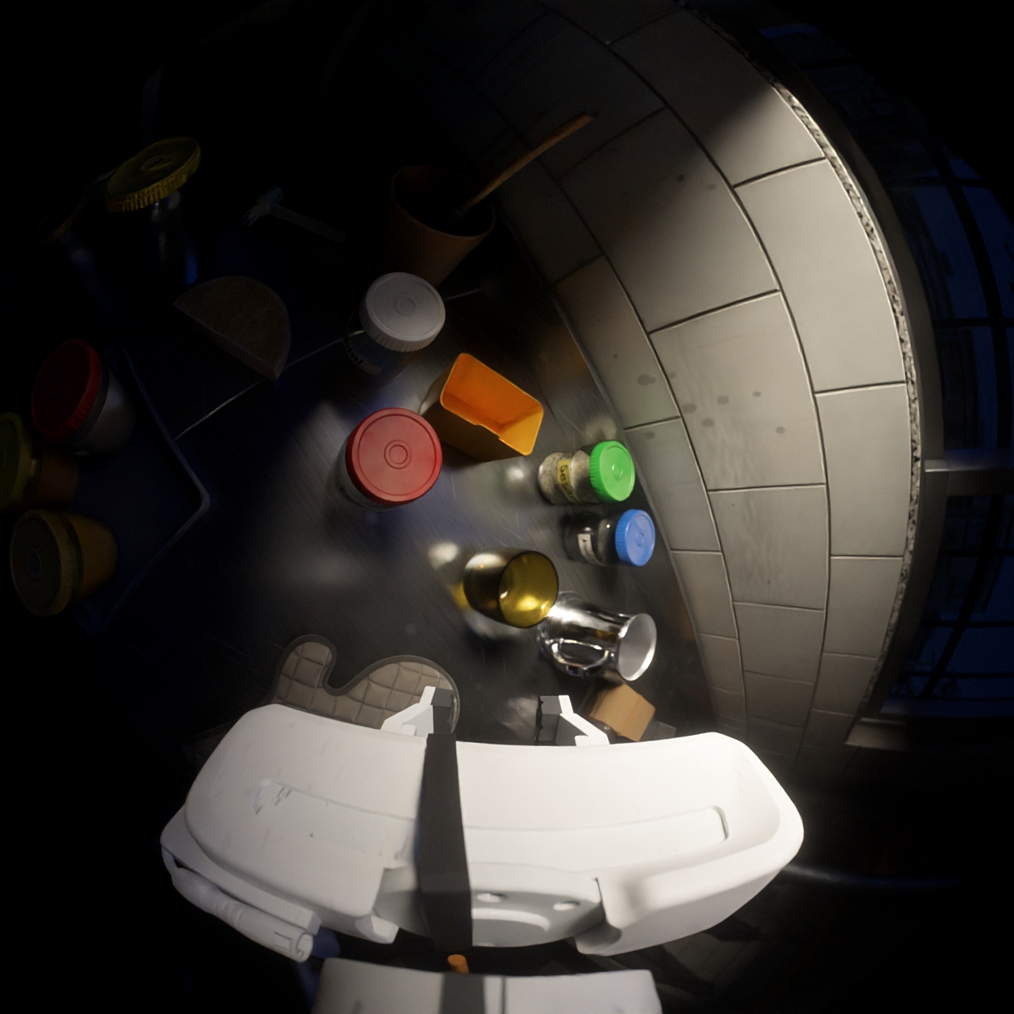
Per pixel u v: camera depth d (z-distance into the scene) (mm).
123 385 137
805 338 207
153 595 185
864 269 127
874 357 165
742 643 488
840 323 174
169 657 188
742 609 449
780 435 279
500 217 302
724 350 271
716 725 682
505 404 363
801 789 602
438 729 141
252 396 244
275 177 208
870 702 370
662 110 134
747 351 255
